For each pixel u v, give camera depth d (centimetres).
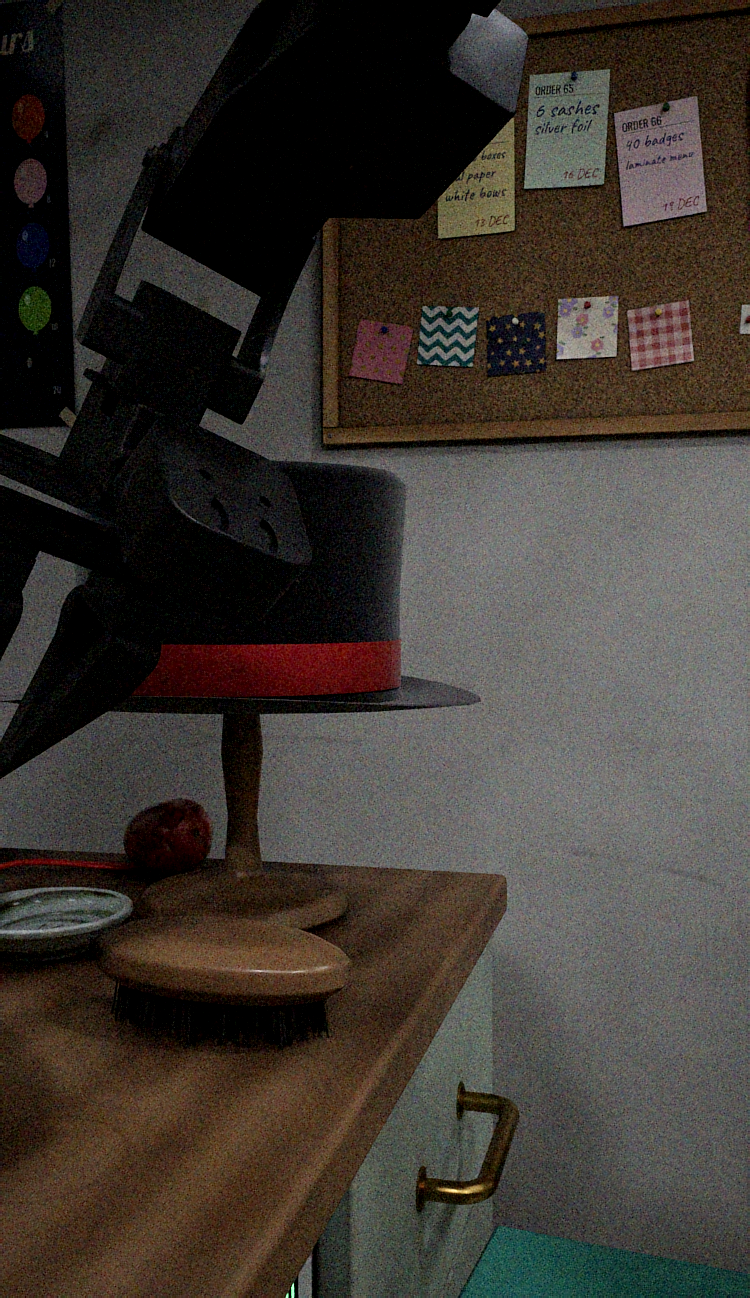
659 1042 156.8
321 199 35.6
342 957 52.0
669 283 149.8
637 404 151.7
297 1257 38.7
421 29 30.3
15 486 176.1
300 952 51.3
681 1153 156.9
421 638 161.6
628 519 153.6
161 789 173.1
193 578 32.0
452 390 157.6
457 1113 70.7
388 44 30.3
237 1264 35.0
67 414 172.7
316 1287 49.8
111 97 168.4
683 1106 156.5
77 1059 50.6
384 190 34.9
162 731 172.5
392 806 164.2
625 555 154.0
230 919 55.8
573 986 159.2
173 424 33.2
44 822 178.3
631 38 149.2
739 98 146.4
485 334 156.1
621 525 153.9
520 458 156.7
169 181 36.7
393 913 73.5
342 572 65.5
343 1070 49.2
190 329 36.7
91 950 66.2
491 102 32.0
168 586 32.0
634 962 157.0
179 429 33.2
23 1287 33.9
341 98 32.3
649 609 153.6
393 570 69.3
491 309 155.7
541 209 153.3
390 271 158.8
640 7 147.9
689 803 153.9
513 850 160.2
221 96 34.2
